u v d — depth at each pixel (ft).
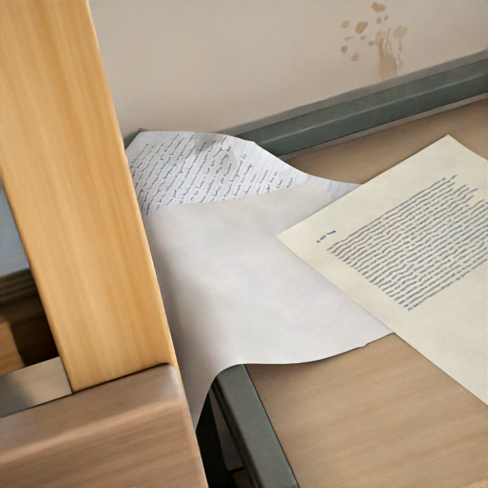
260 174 4.002
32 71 1.039
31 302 1.353
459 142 4.091
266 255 3.772
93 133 1.094
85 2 1.018
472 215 3.819
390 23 4.326
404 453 3.195
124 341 1.255
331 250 3.784
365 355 3.459
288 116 4.436
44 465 1.243
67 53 1.039
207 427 4.773
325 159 4.124
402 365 3.414
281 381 3.431
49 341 1.368
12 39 1.017
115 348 1.257
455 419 3.253
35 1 1.002
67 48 1.036
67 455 1.244
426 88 4.109
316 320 3.564
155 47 4.105
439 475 3.130
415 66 4.470
